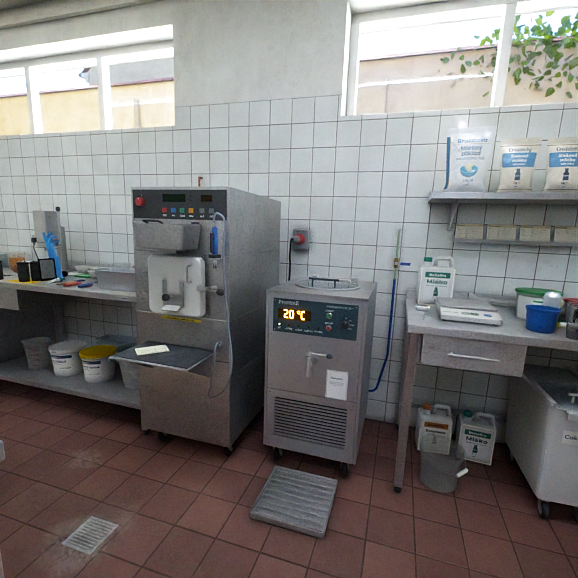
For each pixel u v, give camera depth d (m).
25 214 3.029
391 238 2.174
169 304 1.729
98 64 2.756
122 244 2.782
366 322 1.597
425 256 2.135
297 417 1.794
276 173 2.316
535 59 4.049
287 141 2.258
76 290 2.063
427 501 1.690
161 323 1.837
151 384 1.929
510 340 1.441
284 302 1.694
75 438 2.079
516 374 1.480
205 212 1.645
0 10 2.741
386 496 1.712
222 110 2.350
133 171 2.636
